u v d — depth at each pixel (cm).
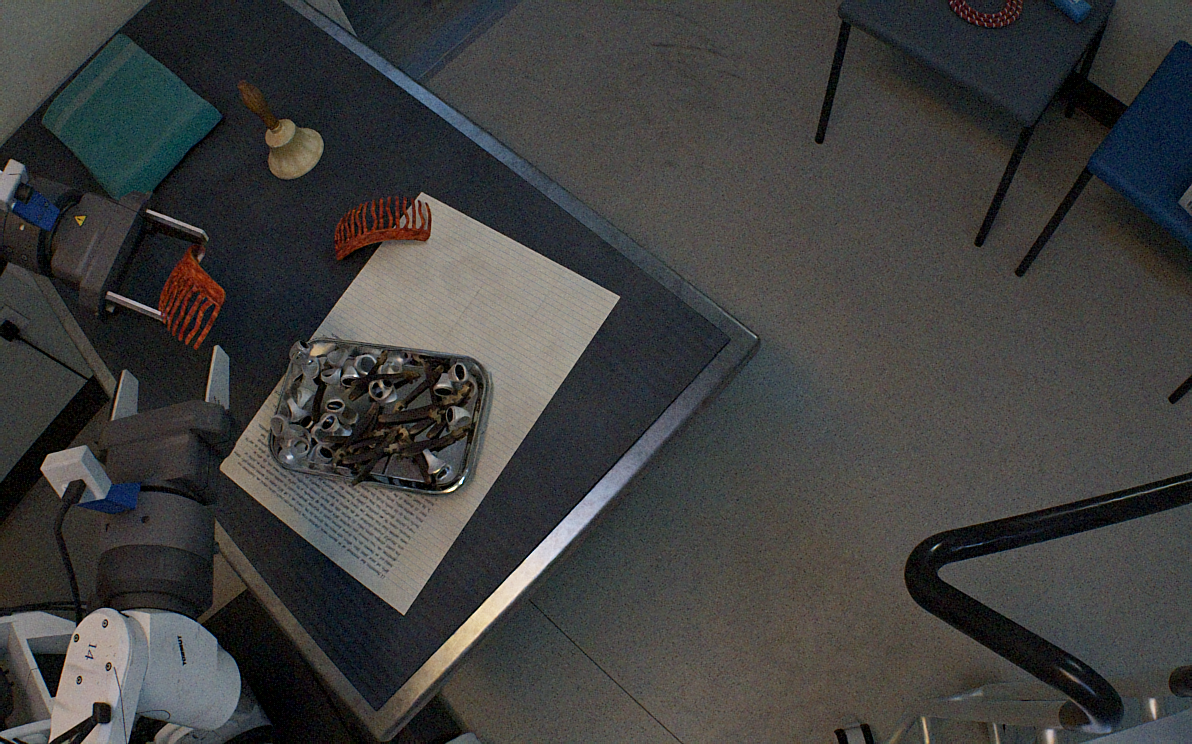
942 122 196.0
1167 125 137.9
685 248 192.7
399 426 96.1
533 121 211.4
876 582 160.9
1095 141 188.8
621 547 170.5
